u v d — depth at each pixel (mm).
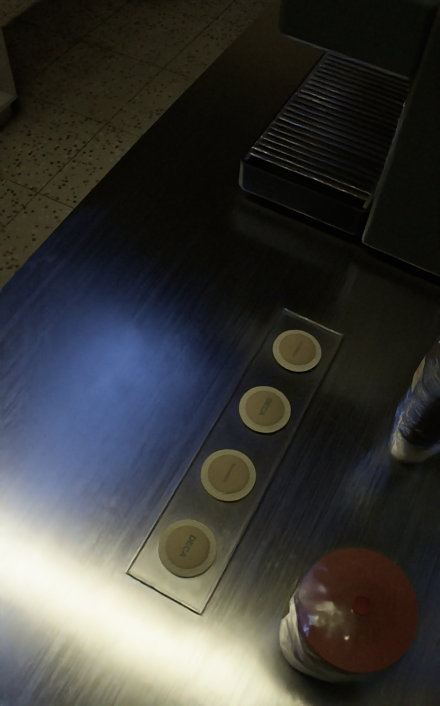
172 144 885
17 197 2040
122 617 554
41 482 617
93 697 517
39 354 694
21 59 2446
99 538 591
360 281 770
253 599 568
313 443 654
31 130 2218
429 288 770
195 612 558
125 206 817
